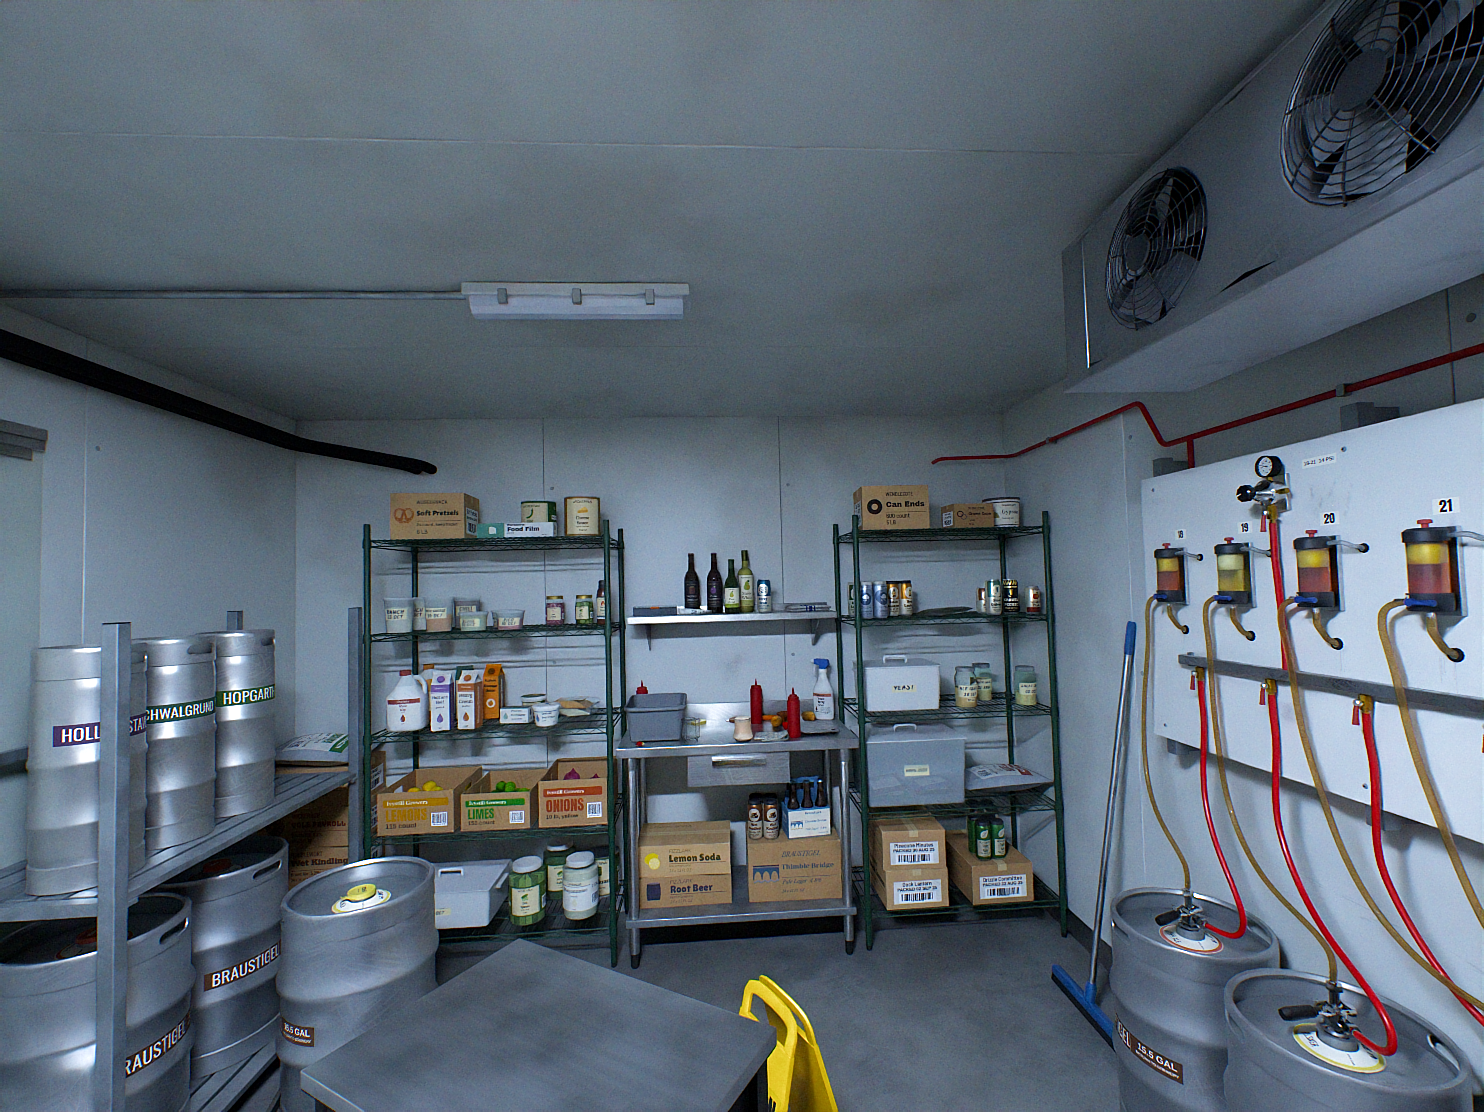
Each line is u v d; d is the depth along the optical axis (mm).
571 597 3177
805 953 2730
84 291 1740
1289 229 982
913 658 3135
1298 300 1083
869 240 1615
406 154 1253
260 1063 2031
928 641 3288
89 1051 1588
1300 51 957
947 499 3326
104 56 1009
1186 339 1251
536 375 2566
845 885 2718
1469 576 1213
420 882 2033
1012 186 1408
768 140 1241
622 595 3159
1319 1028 1396
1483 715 1196
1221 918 1911
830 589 3265
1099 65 1080
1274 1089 1325
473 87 1091
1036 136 1250
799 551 3263
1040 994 2421
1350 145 903
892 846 2769
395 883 2036
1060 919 2810
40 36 971
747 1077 937
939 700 3105
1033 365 2605
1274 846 1790
